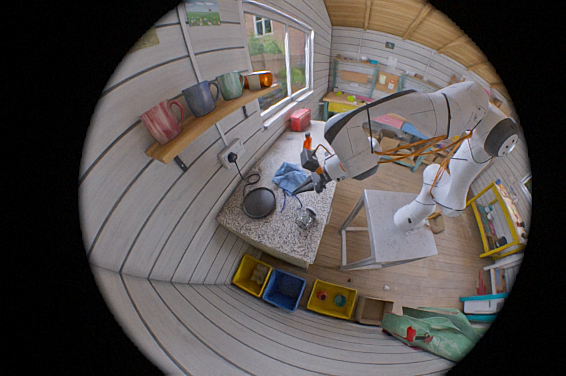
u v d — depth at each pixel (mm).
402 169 2080
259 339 314
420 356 234
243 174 743
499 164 1013
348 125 263
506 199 722
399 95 191
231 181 662
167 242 339
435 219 1453
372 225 655
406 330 424
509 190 748
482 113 100
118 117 110
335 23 1038
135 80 108
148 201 257
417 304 884
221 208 628
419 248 555
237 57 373
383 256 555
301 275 1193
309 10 557
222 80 288
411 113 194
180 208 389
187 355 104
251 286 893
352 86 1881
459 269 981
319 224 581
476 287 743
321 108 2070
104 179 113
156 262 286
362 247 1341
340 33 1185
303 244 529
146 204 251
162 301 208
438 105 148
